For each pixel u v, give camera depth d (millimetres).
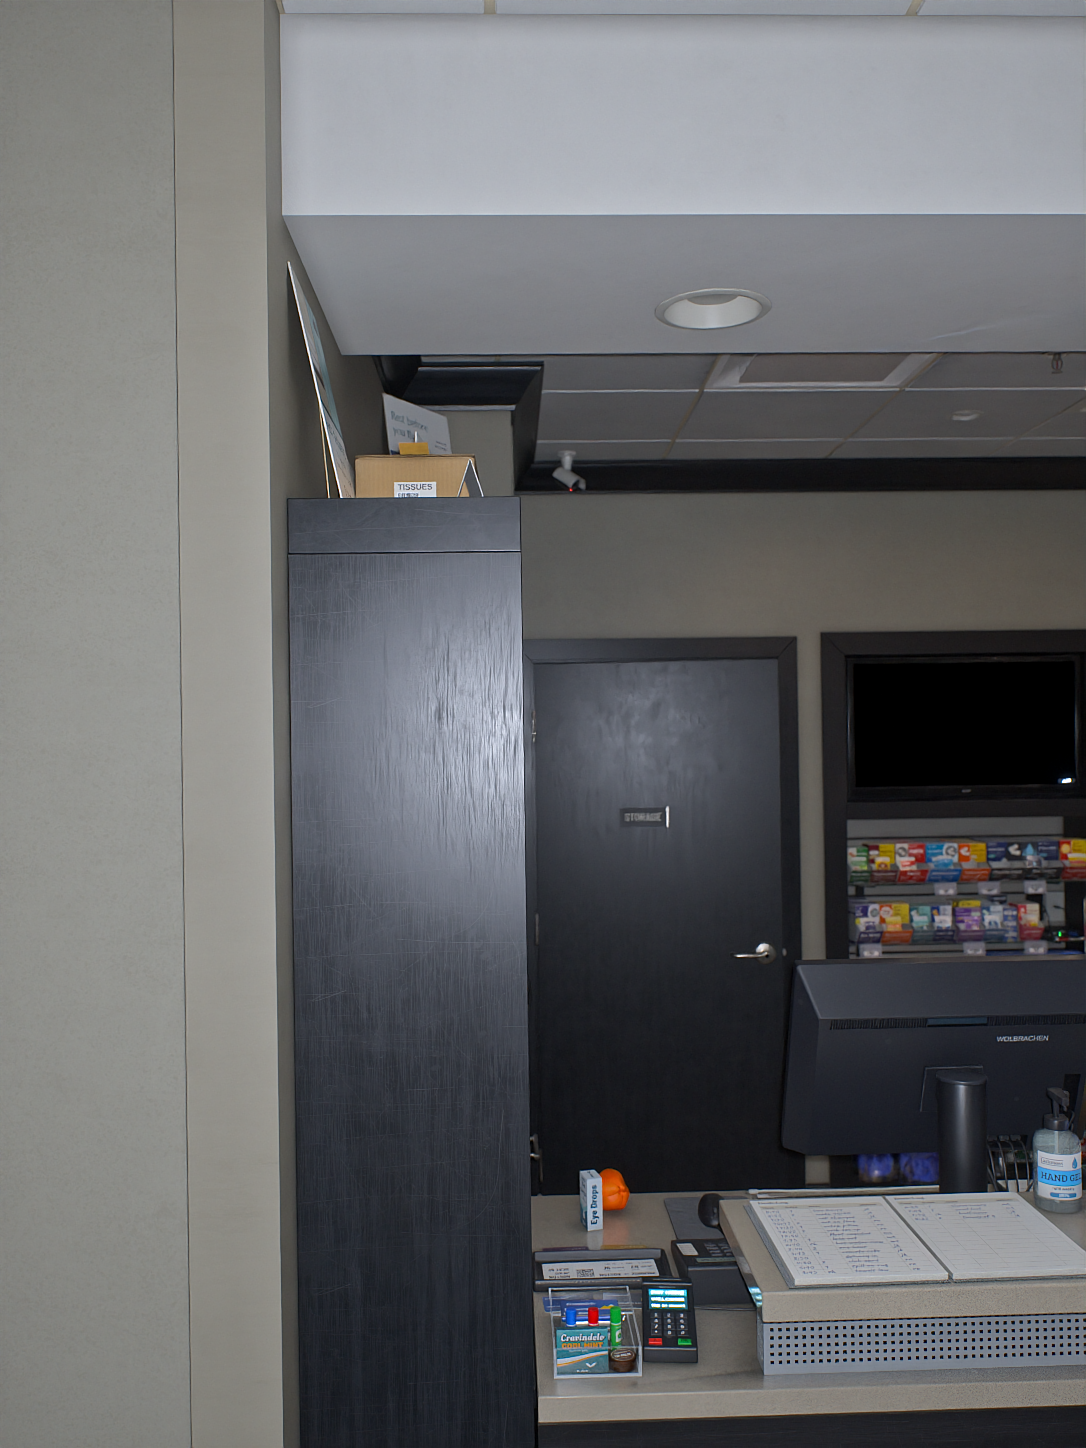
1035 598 4667
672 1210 2408
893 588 4651
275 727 1632
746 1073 4536
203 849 1611
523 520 4611
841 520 4647
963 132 1770
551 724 4602
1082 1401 1760
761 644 4616
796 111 1763
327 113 1743
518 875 1744
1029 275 2010
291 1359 1679
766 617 4635
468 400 3399
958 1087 2008
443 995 1740
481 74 1750
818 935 4633
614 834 4581
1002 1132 2133
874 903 4667
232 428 1616
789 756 4616
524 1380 1739
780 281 2021
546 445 4297
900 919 4633
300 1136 1732
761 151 1761
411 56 1747
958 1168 2008
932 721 4661
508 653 1746
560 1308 1961
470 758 1743
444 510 1745
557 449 4358
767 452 4452
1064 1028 2066
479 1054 1741
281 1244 1619
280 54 1741
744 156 1760
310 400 1973
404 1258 1736
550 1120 4594
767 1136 4529
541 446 4310
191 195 1617
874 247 1886
